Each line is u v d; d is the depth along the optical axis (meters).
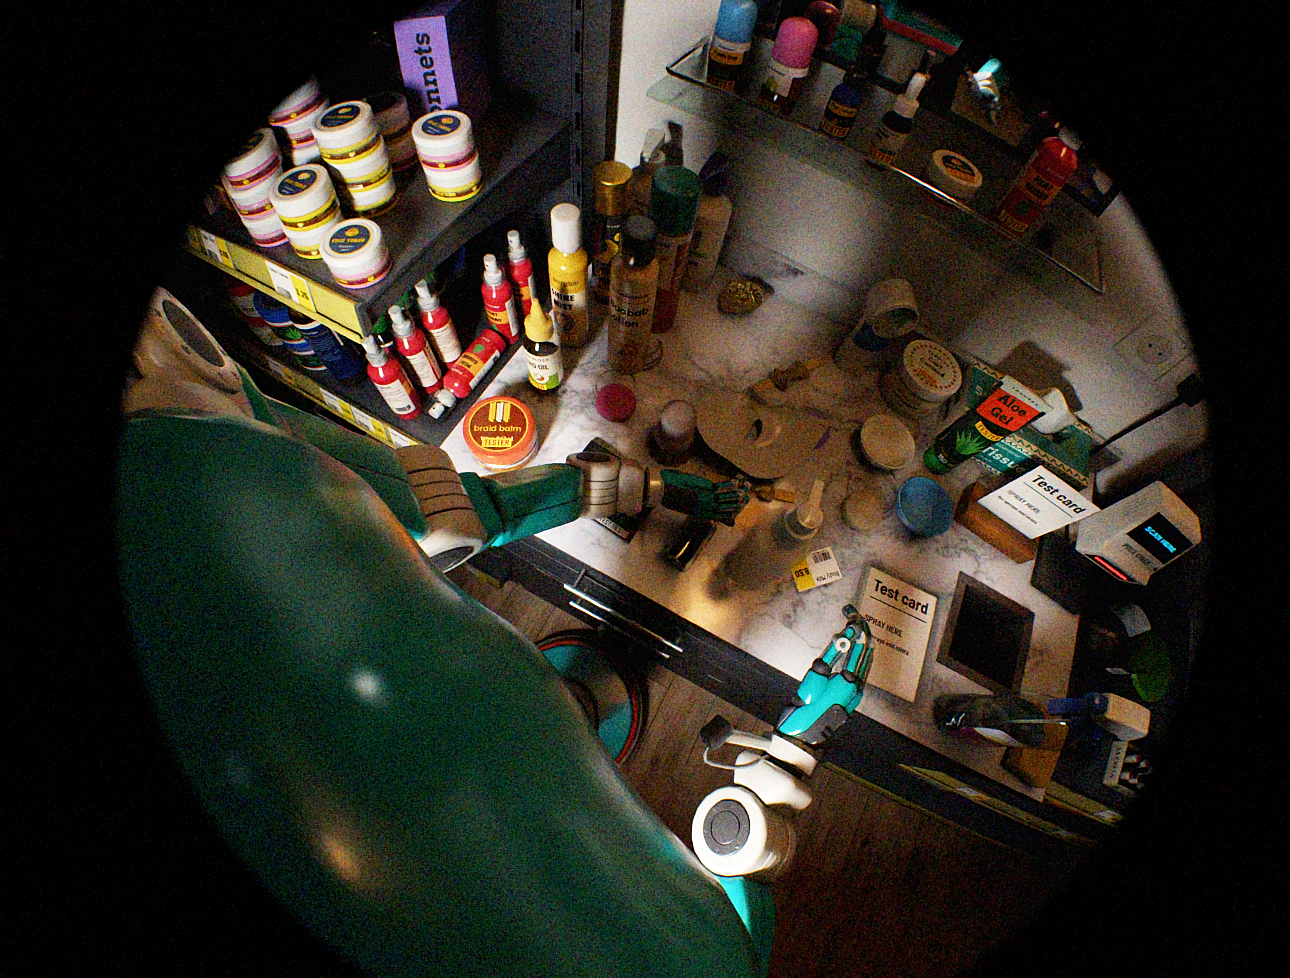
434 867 0.052
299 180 0.395
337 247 0.414
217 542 0.064
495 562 1.326
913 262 0.637
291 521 0.077
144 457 0.063
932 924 1.228
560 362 0.610
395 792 0.054
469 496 0.370
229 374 0.139
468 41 0.457
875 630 0.585
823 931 1.201
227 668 0.052
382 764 0.056
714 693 1.271
